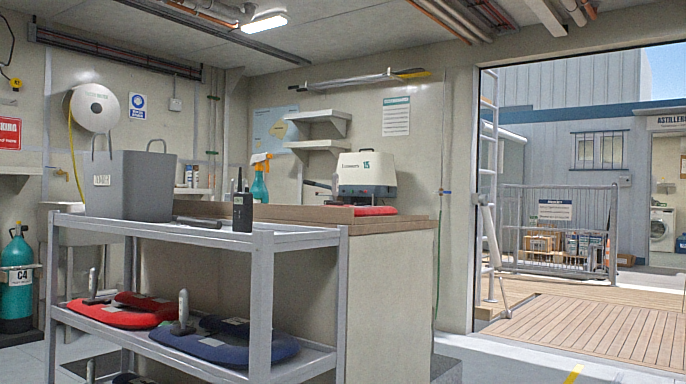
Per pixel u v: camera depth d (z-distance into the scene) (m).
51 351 1.716
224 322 1.460
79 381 2.354
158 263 1.871
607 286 5.374
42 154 3.215
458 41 3.376
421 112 3.542
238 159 4.594
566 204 5.547
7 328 2.895
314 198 4.150
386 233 1.476
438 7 2.684
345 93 3.966
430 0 2.604
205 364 1.166
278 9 2.934
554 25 2.752
